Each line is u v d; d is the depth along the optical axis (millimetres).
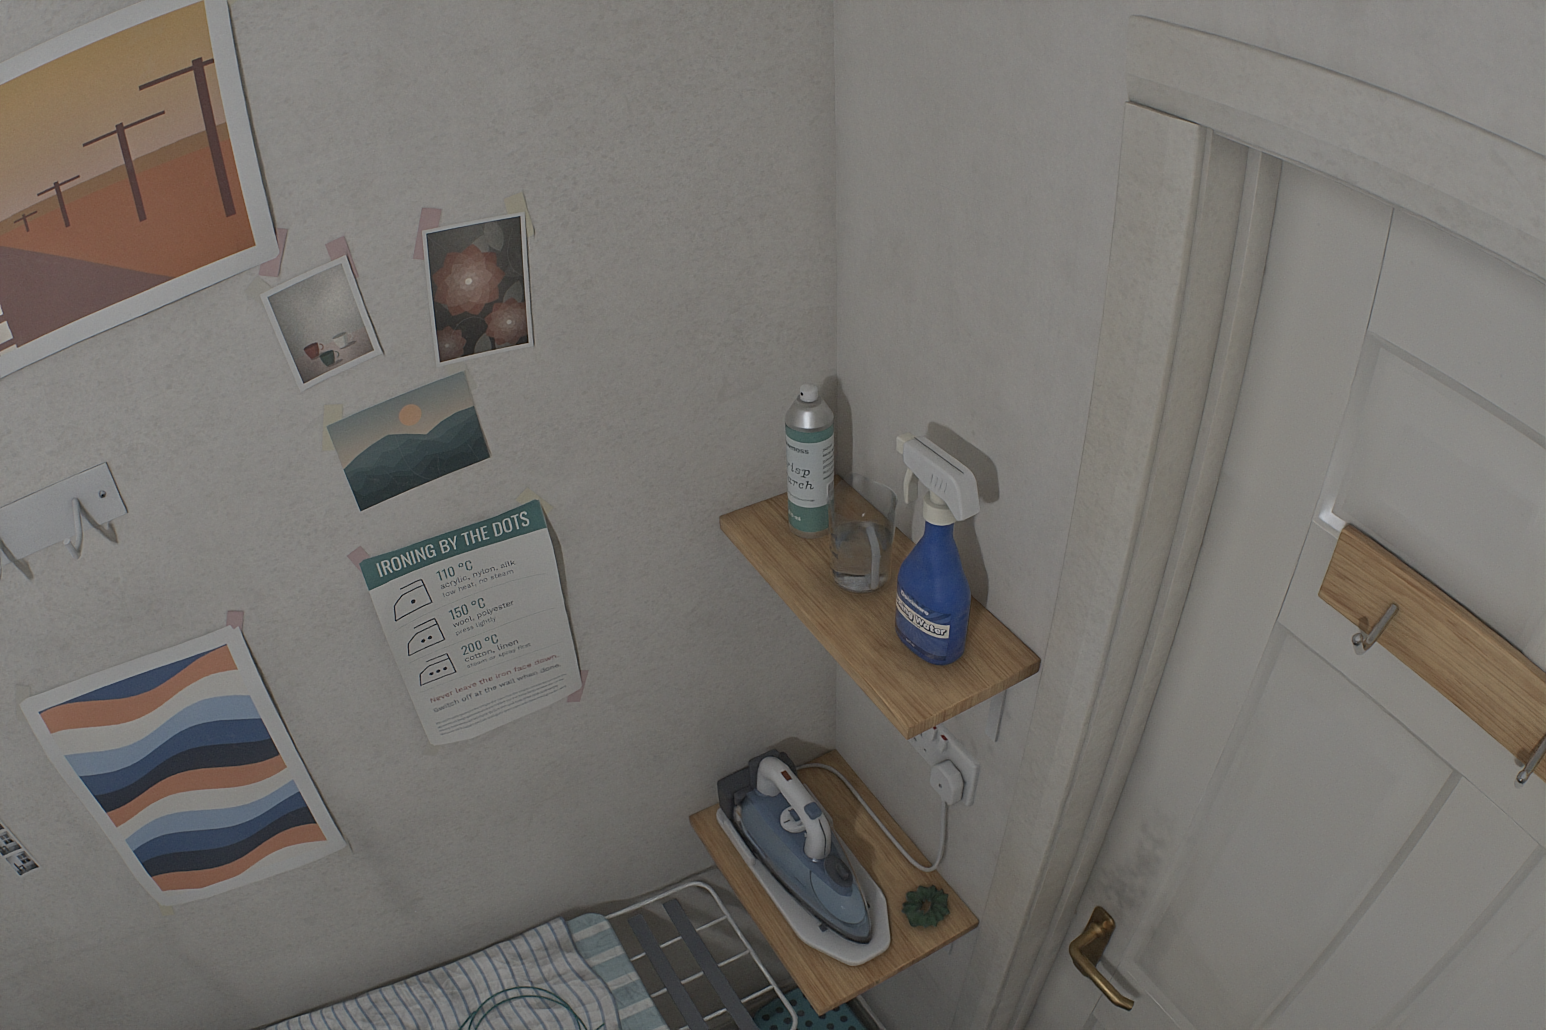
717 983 1287
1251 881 890
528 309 914
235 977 1160
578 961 1302
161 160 643
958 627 943
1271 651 795
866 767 1492
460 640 1073
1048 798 1021
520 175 839
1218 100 544
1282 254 648
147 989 1079
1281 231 641
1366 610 663
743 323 1058
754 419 1137
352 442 886
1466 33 378
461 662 1092
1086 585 851
